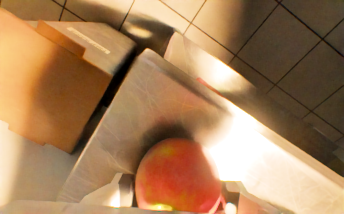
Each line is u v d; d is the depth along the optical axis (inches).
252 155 6.78
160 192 4.70
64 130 22.13
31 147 25.27
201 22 36.84
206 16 36.28
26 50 18.05
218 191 5.11
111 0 36.38
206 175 4.97
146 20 37.53
